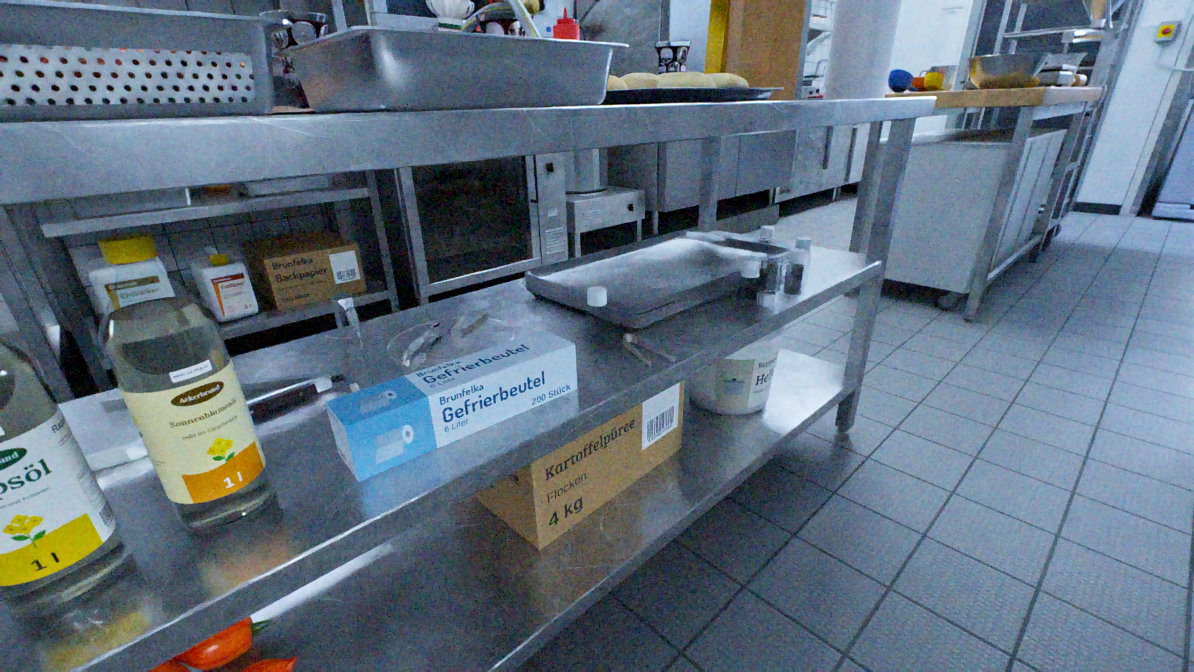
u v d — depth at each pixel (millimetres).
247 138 340
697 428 1213
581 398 715
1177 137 5663
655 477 1058
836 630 960
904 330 2191
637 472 1041
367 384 771
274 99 422
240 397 498
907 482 1324
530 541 902
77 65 337
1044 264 2983
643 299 967
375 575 852
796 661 909
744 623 978
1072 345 2016
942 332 2161
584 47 591
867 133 4980
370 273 2669
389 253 2409
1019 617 973
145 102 366
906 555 1112
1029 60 1913
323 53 524
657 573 1088
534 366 675
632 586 1060
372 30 445
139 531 507
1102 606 989
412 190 2152
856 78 1118
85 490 429
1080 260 3035
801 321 2312
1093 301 2434
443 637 748
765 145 3636
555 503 883
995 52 3164
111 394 764
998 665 892
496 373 640
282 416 694
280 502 539
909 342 2082
